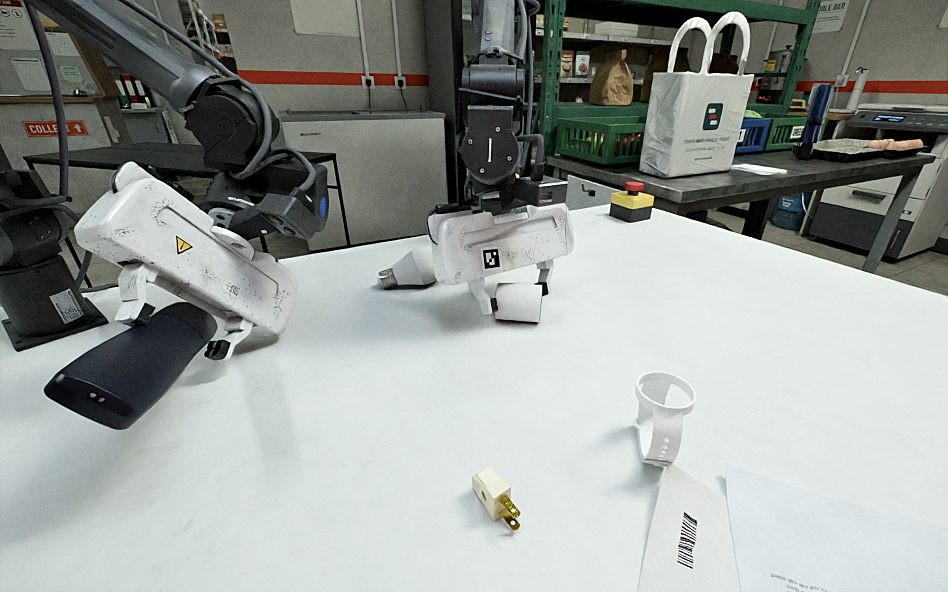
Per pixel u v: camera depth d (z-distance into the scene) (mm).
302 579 251
